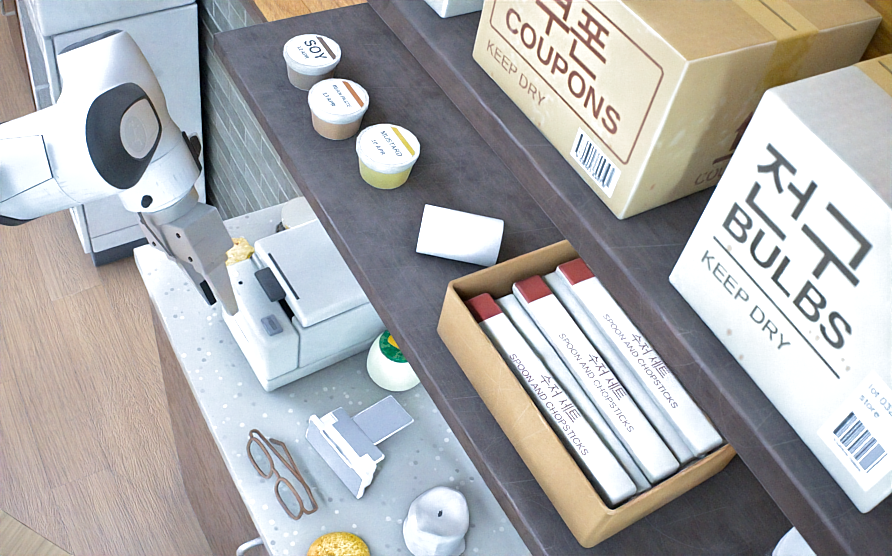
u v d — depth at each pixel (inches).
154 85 32.24
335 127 37.30
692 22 17.73
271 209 53.49
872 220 13.98
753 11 18.56
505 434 29.85
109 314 88.41
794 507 16.58
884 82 16.19
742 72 18.17
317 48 39.54
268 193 76.01
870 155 14.44
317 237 45.37
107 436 79.53
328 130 37.54
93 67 29.68
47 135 28.29
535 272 32.84
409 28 24.40
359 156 35.56
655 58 17.48
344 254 34.58
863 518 16.03
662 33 17.21
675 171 19.88
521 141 21.57
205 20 77.92
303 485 41.10
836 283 15.09
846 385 15.55
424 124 39.65
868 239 14.18
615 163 19.70
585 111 20.03
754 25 18.18
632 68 18.18
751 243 16.69
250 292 43.86
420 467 43.83
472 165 38.37
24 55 95.56
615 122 19.24
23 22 85.09
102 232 88.12
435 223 33.24
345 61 41.80
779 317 16.60
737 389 17.64
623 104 18.81
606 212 20.42
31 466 76.03
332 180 36.39
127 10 70.74
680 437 28.93
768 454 16.86
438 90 41.44
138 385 83.68
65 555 39.54
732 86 18.39
